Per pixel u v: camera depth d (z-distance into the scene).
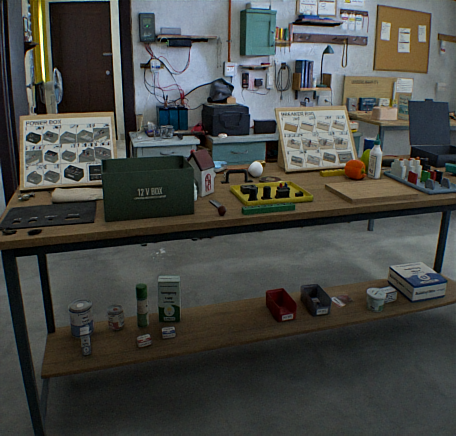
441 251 2.506
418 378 2.011
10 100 3.405
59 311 2.541
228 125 3.397
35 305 2.597
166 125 3.357
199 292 2.754
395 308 2.189
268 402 1.886
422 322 2.451
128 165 1.496
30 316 2.485
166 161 1.529
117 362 1.792
